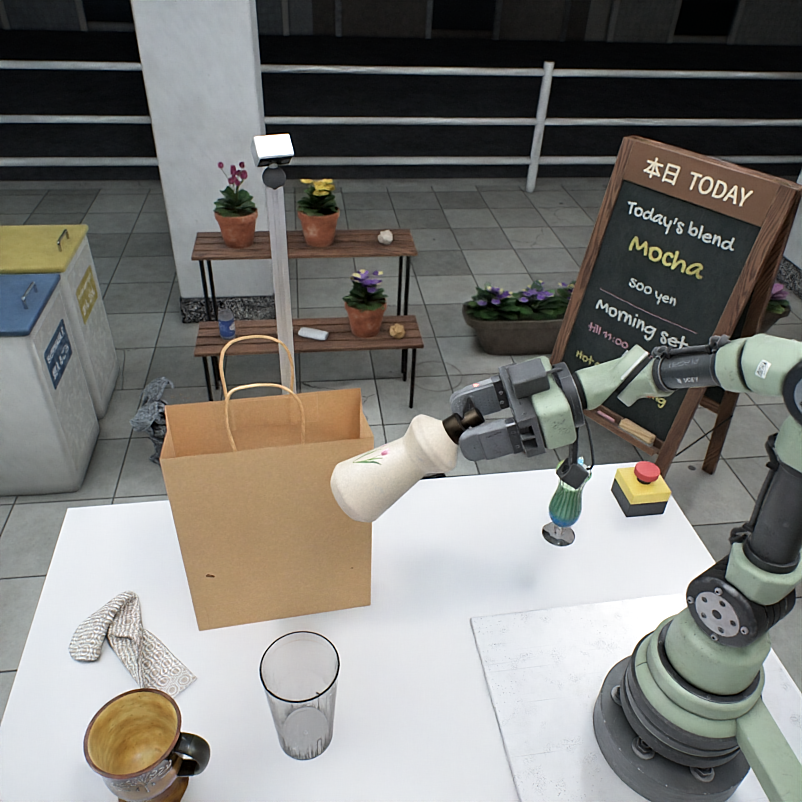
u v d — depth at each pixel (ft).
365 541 3.027
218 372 9.028
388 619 3.249
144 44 8.022
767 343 1.884
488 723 2.864
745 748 2.352
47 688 2.909
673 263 6.368
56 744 2.724
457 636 3.190
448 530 3.713
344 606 3.270
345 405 2.974
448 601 3.344
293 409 2.918
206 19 7.955
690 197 6.108
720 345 2.005
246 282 9.982
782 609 2.191
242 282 9.973
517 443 2.305
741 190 5.780
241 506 2.750
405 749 2.764
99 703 2.865
